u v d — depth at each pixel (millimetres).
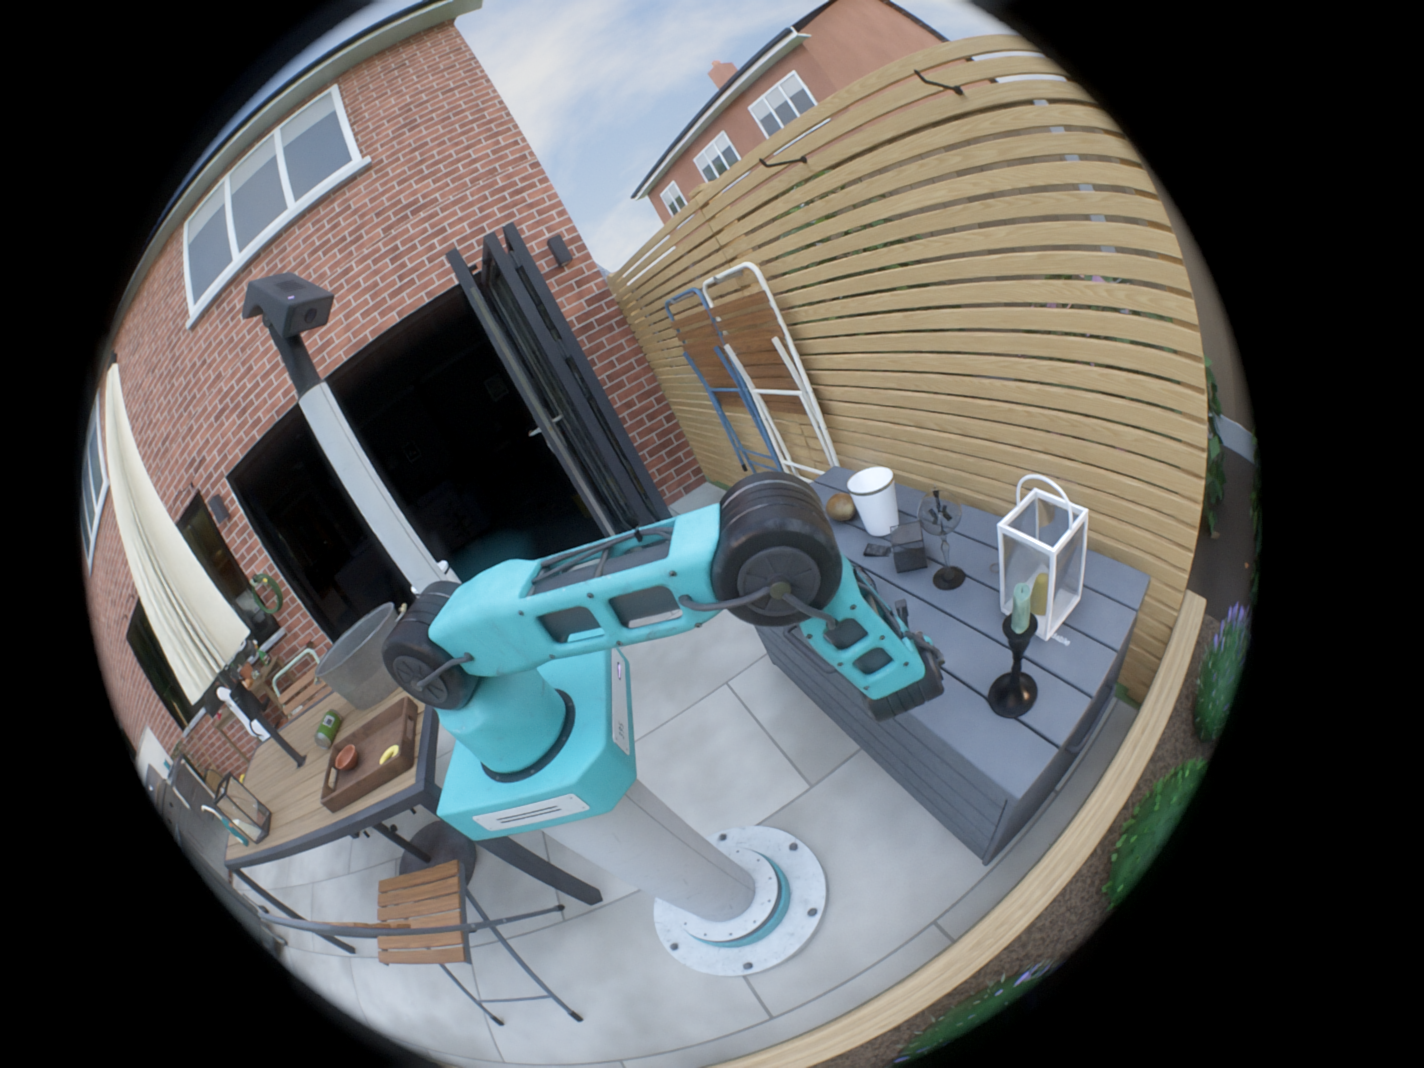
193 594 784
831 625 349
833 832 987
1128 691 706
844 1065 191
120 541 1520
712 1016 589
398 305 2384
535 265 1924
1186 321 265
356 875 1322
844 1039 259
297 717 1382
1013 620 498
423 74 1766
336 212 1980
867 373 1256
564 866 1211
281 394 2205
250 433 2160
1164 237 208
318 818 747
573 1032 582
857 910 747
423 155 2086
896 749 878
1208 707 220
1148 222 235
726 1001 628
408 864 1300
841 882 842
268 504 6811
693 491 3419
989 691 601
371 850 1478
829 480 1471
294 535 7309
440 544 4777
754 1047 448
